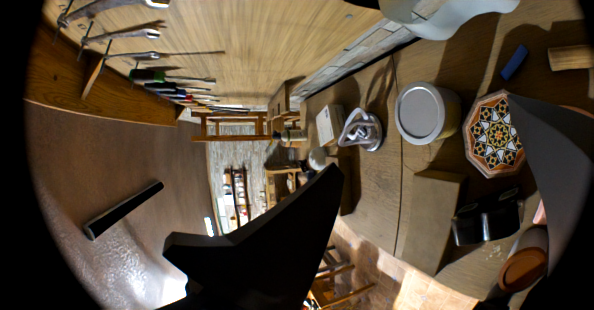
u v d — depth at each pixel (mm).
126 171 821
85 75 153
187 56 307
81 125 380
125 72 297
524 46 115
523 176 117
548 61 75
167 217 1340
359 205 527
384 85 441
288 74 496
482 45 191
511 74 141
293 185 3939
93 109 196
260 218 59
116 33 114
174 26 199
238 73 454
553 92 73
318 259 58
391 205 395
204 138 1239
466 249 175
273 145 4424
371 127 458
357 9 215
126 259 416
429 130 224
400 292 1005
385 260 1344
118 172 713
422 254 228
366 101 515
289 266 50
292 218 59
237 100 838
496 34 160
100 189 463
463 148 236
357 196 542
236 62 379
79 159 327
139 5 127
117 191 644
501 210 100
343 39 305
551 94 77
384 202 421
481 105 175
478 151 176
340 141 471
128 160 877
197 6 173
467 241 129
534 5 70
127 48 205
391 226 382
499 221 97
